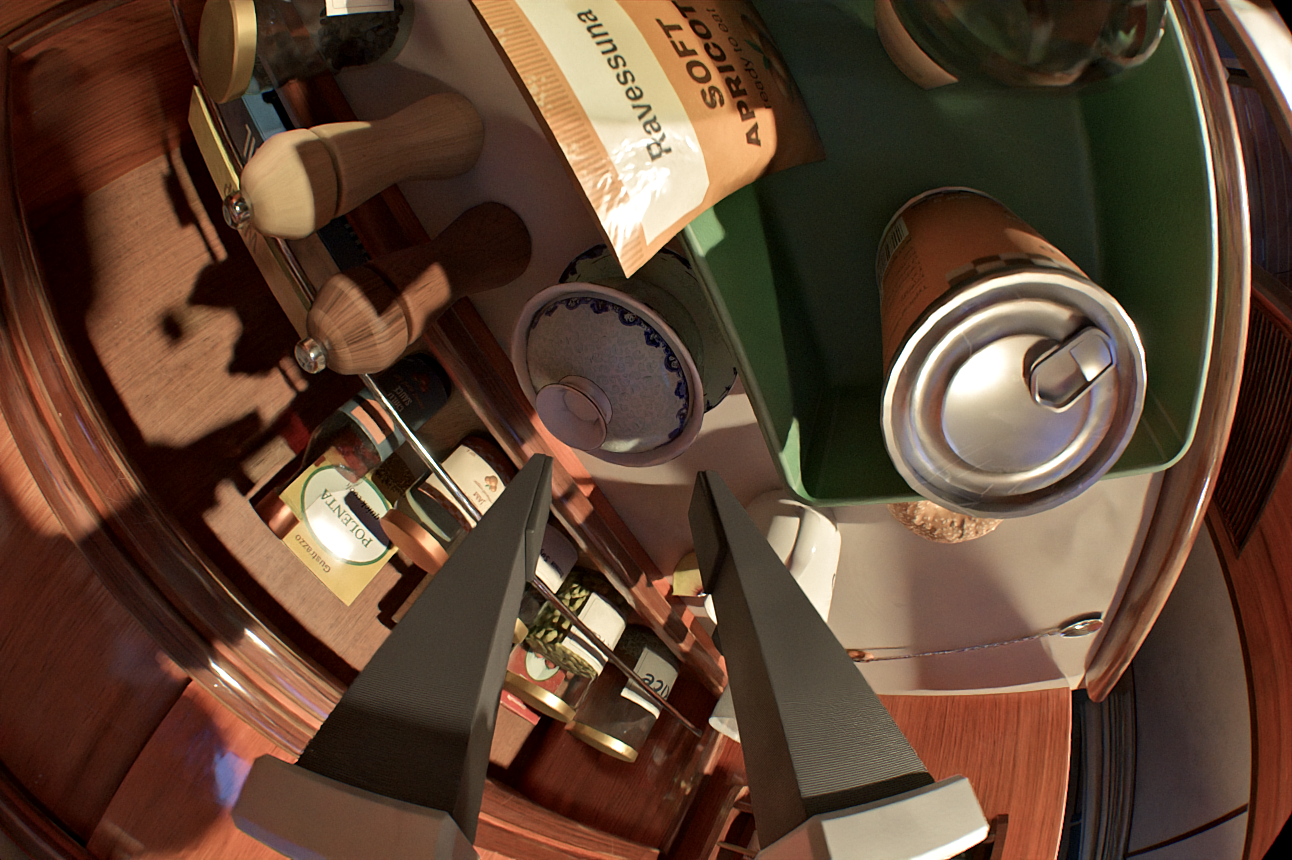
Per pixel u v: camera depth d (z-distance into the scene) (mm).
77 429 99
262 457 391
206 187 337
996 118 111
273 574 376
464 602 69
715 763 427
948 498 111
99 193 216
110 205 233
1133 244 87
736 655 77
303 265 273
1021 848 174
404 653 57
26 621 63
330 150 149
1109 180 88
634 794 454
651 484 351
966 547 247
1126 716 792
